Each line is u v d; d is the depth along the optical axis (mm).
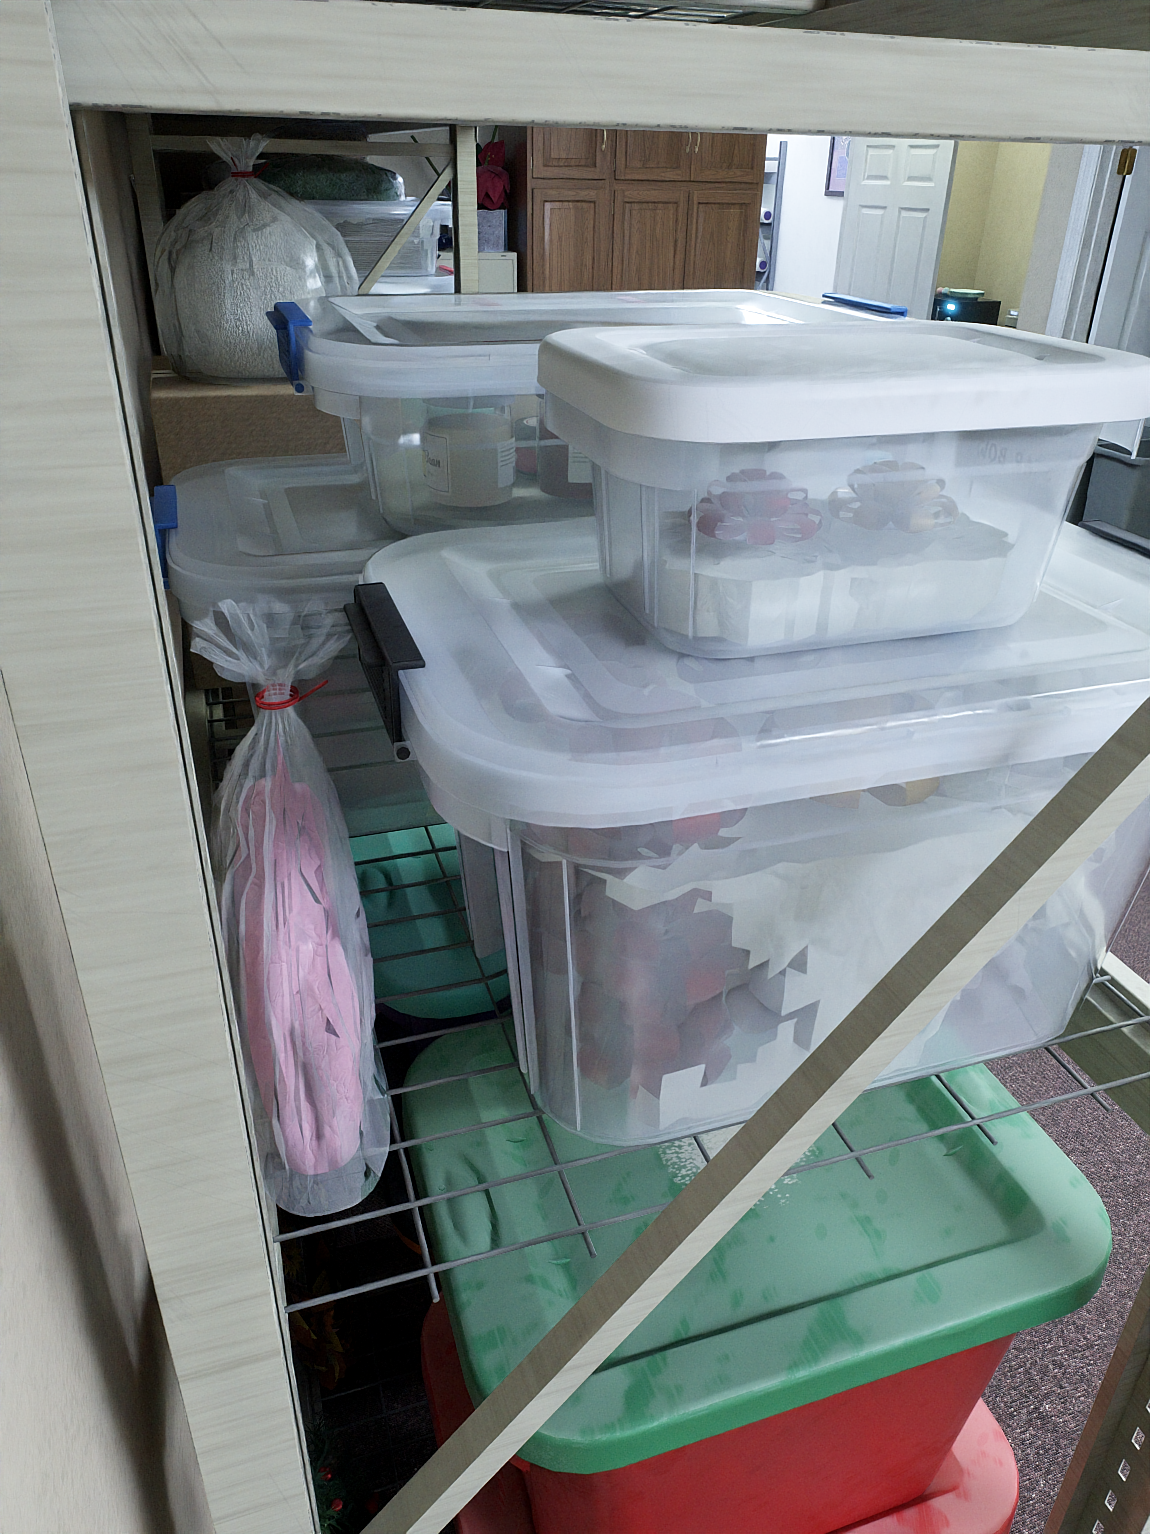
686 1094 750
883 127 362
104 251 340
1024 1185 1020
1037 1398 1811
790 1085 603
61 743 339
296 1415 643
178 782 358
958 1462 1187
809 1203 1010
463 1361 880
